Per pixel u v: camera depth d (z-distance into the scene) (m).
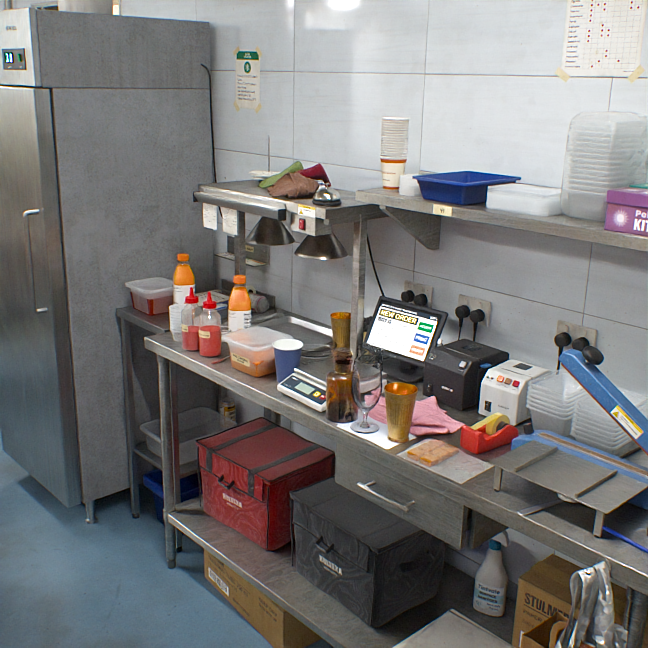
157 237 3.100
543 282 2.193
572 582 1.497
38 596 2.786
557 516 1.645
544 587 2.108
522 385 2.045
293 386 2.220
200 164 3.154
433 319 2.330
